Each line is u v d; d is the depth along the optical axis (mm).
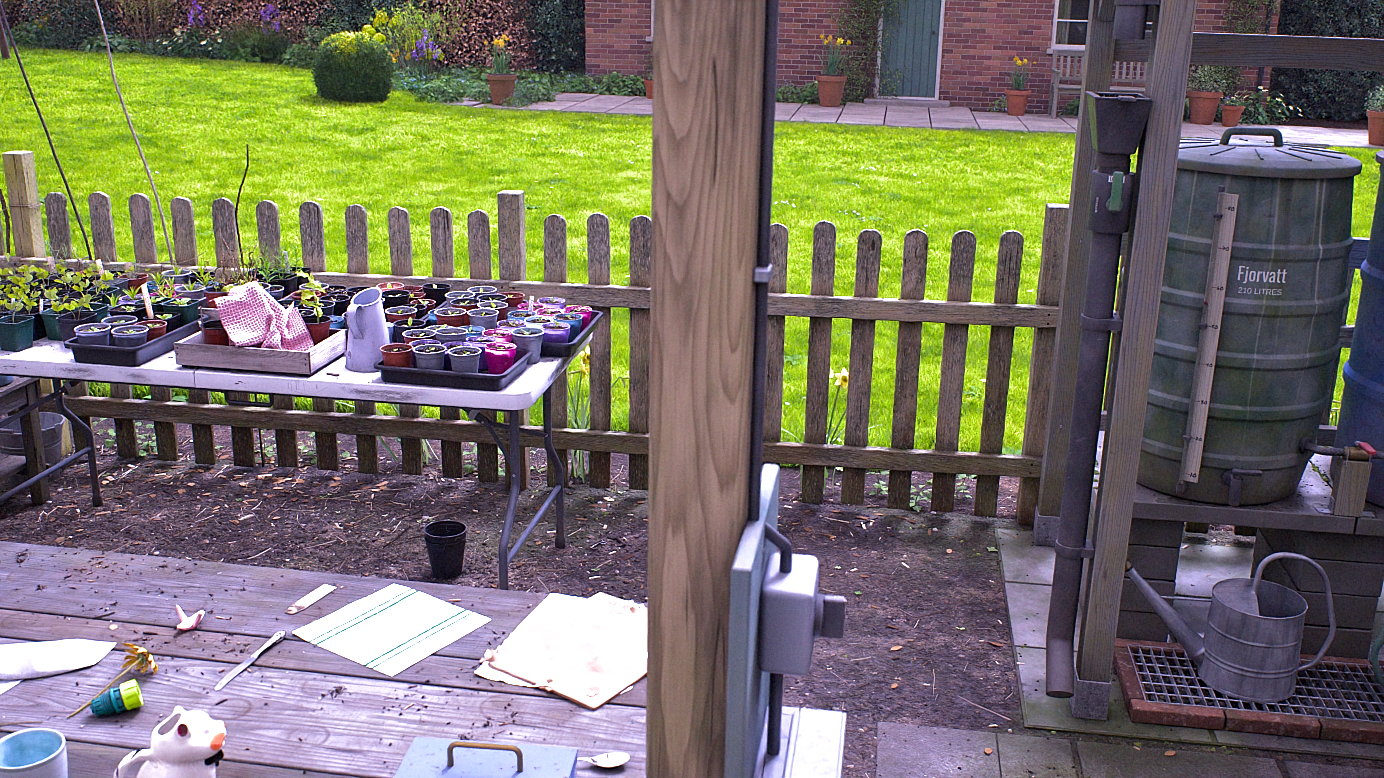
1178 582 3989
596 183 11368
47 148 11963
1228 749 3117
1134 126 2782
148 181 10786
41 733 1554
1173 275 3315
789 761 1281
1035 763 3050
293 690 1790
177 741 1487
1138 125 2780
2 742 1529
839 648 3571
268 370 3381
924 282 4221
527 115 16120
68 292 3866
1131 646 3509
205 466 4767
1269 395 3289
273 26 20668
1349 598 3480
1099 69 3782
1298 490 3538
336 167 12100
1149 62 2814
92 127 13220
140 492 4520
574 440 4498
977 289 7715
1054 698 3324
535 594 2088
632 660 1876
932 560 4126
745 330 1141
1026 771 3016
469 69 19828
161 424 4729
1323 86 18950
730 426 1167
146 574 2123
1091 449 3041
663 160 1106
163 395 4693
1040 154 13693
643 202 10433
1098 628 3160
